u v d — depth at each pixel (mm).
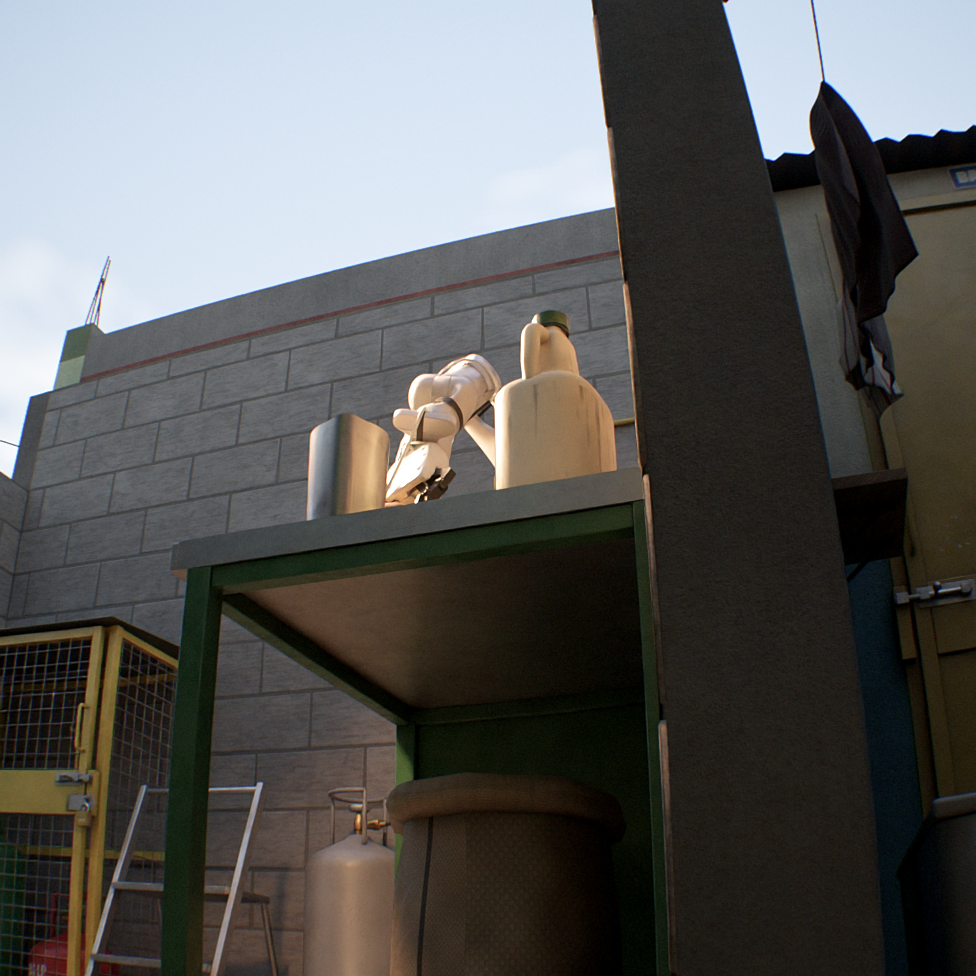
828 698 728
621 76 1065
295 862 3188
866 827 678
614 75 1069
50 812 2924
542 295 3854
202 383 4214
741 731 739
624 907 1408
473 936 982
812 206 2318
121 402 4331
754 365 865
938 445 1950
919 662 1810
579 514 1020
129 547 3965
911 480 1941
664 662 780
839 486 1504
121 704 3661
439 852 1046
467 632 1320
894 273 1297
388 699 1553
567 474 1107
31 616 3988
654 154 1001
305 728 3388
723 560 800
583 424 1145
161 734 3549
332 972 2637
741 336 881
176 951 941
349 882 2748
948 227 2151
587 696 1554
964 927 675
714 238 934
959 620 1784
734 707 748
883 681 1821
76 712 3710
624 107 1043
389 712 1557
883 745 1770
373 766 3255
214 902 3208
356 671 1460
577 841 1089
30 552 4138
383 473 1269
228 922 2599
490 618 1277
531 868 1027
